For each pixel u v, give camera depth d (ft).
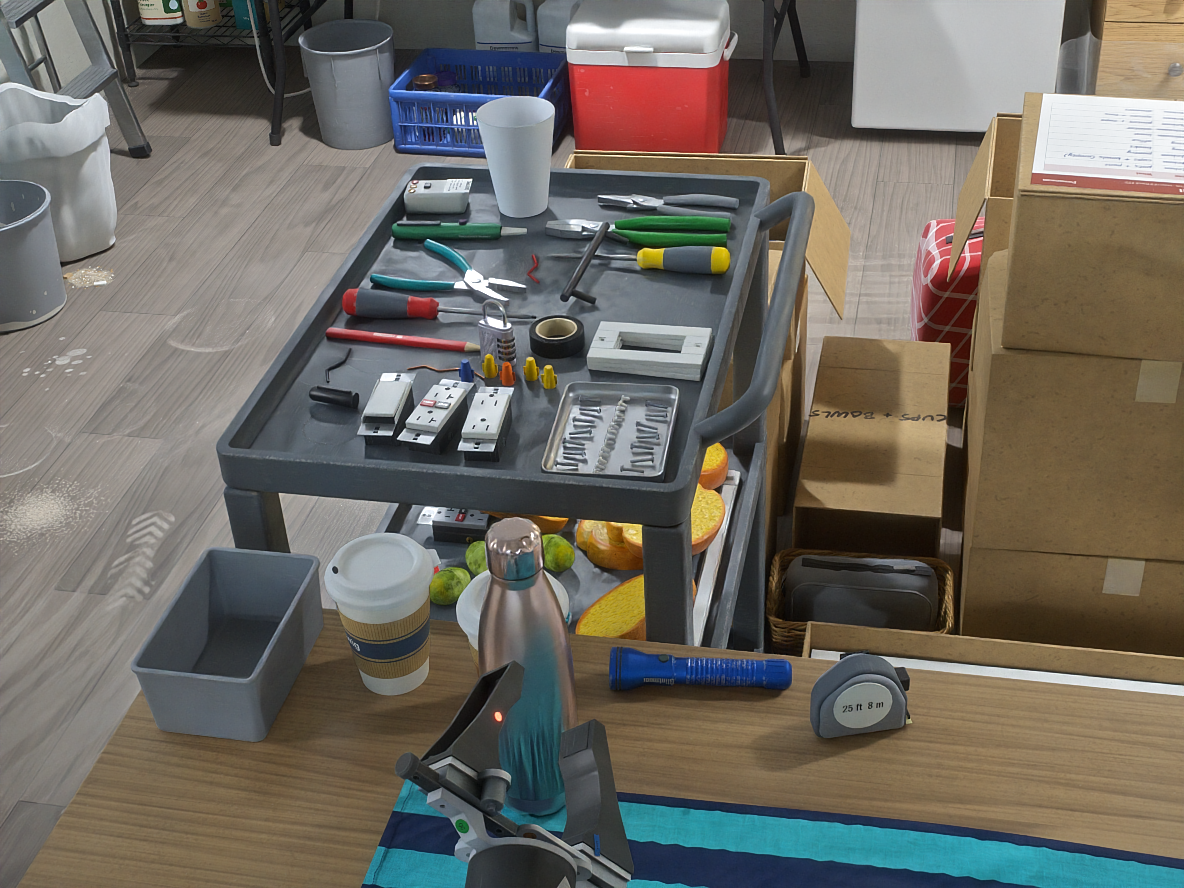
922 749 4.214
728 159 9.049
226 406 10.361
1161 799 4.032
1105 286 6.368
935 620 7.784
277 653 4.363
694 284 5.658
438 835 4.048
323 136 13.687
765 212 5.882
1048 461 6.854
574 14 14.166
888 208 12.208
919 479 8.184
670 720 4.348
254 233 12.390
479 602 4.186
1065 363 6.573
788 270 5.291
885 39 12.654
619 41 12.537
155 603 8.749
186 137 13.990
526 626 3.725
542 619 3.738
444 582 5.978
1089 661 7.159
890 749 4.219
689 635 4.880
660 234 5.874
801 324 9.174
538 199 6.124
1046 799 4.051
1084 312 6.453
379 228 6.016
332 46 13.728
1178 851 3.894
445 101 13.095
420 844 4.027
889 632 7.301
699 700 4.406
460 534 6.348
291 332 11.105
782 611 8.270
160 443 10.043
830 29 14.532
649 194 6.266
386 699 4.470
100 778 4.274
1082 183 6.234
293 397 5.175
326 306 5.548
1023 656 7.220
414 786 4.190
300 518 9.323
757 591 7.179
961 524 8.971
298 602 4.461
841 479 8.217
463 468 4.675
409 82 14.785
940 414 8.657
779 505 9.066
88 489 9.670
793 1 13.951
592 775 2.928
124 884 3.972
